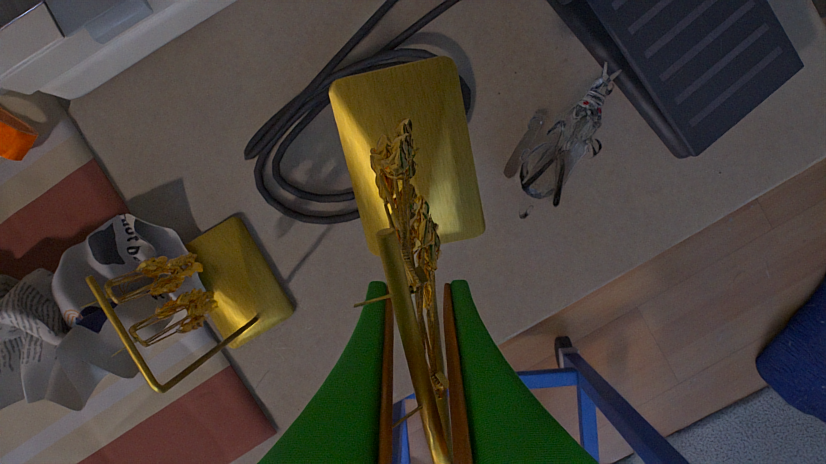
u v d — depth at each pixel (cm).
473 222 22.8
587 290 35.4
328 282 35.7
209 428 36.3
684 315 127.1
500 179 35.1
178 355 36.0
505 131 35.0
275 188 35.5
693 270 126.5
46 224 35.8
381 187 13.7
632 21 30.3
